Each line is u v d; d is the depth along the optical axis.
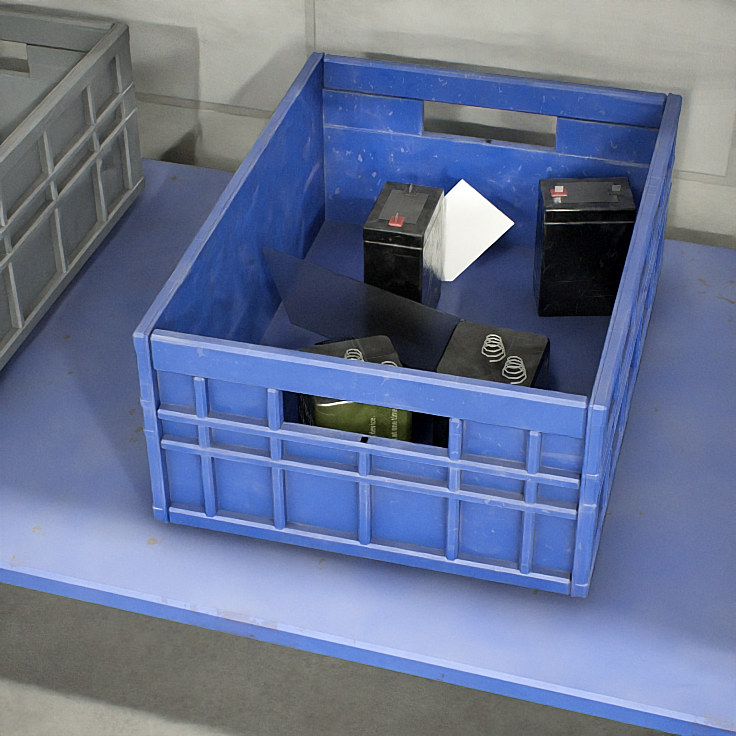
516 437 1.014
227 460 1.091
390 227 1.228
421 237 1.221
